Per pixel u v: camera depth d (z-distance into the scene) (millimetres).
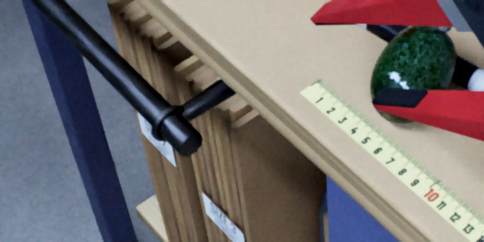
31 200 1709
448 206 545
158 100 675
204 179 1065
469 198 548
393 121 572
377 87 564
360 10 416
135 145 1766
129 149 1762
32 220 1681
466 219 539
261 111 633
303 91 608
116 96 1844
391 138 579
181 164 1167
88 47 715
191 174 1191
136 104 681
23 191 1723
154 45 1048
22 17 2005
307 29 641
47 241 1651
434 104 443
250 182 970
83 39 719
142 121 1198
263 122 925
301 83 612
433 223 540
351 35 635
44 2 750
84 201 1698
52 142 1787
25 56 1933
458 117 421
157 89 1102
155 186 1311
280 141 961
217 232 1133
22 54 1937
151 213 1458
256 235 1037
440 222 540
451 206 545
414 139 577
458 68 590
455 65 572
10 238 1661
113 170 1389
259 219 1022
